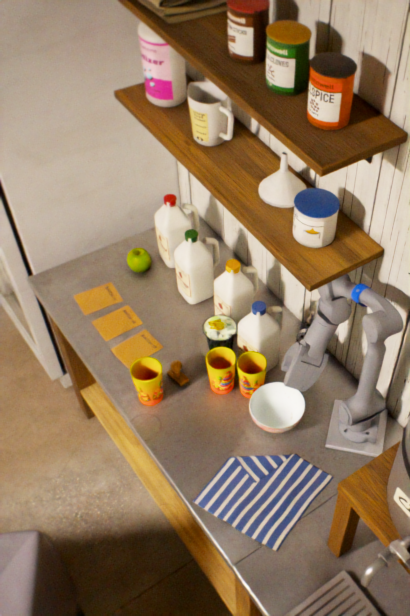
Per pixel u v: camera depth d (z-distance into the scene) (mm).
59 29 1799
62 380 2708
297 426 1907
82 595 2283
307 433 1896
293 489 1775
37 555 1646
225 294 1959
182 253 2021
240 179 1726
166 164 2327
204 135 1768
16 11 1702
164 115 1864
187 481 1766
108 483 2545
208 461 1809
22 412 2694
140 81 2054
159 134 1808
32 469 2547
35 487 2504
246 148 1810
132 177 2271
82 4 1795
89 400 2531
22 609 1560
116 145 2148
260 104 1384
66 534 2407
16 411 2694
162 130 1820
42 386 2779
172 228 2110
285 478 1801
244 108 1395
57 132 1989
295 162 1758
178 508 2303
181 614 2279
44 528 2412
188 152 1773
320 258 1577
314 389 1993
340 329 1977
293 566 1655
